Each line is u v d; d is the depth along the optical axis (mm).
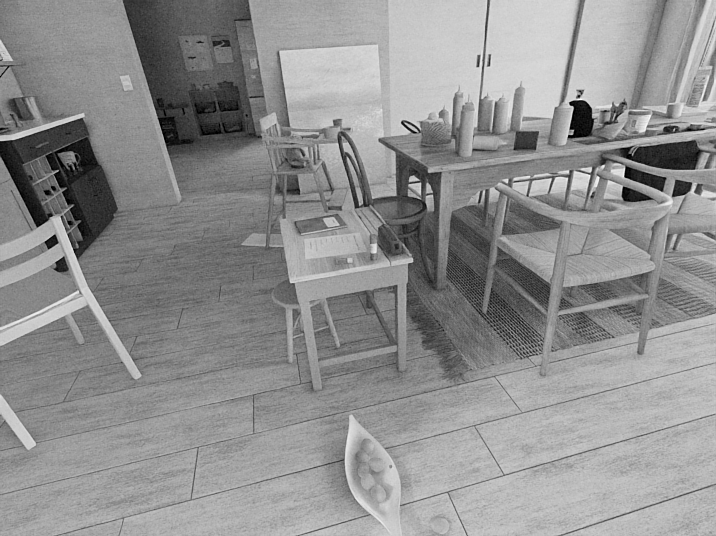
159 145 3709
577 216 1375
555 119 2000
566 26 4174
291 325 1743
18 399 1719
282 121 3871
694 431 1383
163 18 6574
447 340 1892
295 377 1734
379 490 1213
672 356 1709
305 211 3606
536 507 1189
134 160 3718
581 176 4026
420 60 3980
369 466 1294
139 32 6584
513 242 1780
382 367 1757
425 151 2117
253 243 3012
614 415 1460
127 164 3720
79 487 1336
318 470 1338
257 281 2512
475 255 2629
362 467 1272
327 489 1277
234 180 4708
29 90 3284
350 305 2207
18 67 3198
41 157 2722
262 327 2075
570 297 2134
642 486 1225
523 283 2286
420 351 1834
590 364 1696
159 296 2421
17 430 1460
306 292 1408
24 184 2488
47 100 3345
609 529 1124
